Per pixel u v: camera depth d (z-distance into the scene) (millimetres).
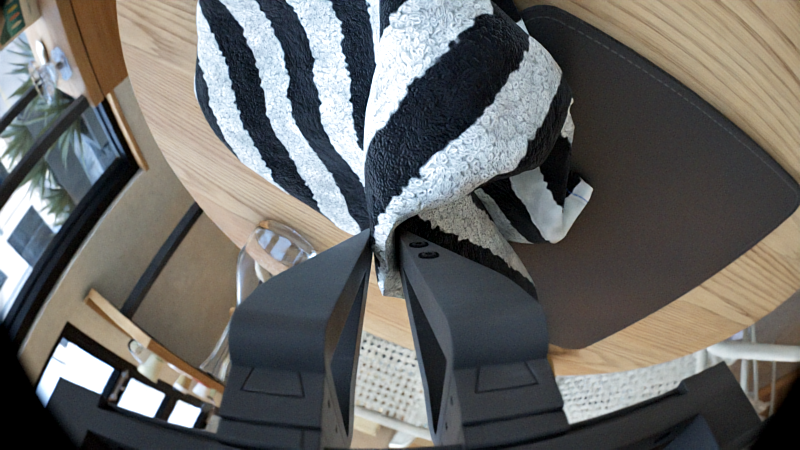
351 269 97
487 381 64
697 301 226
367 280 129
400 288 138
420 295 97
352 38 158
